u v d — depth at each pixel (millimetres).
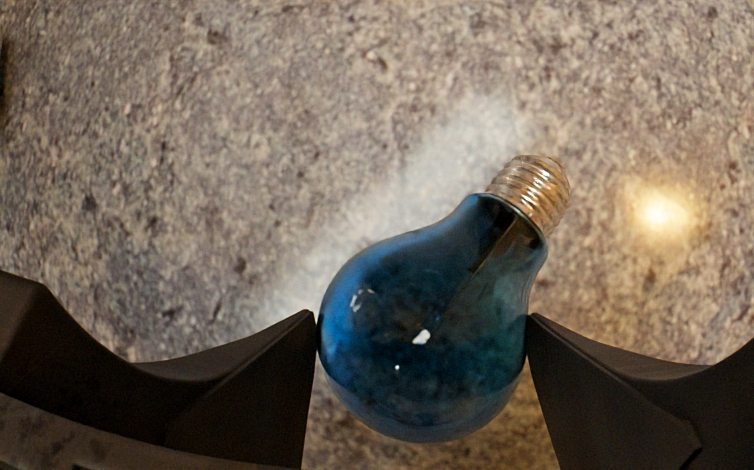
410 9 192
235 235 147
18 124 122
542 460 152
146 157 142
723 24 232
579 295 177
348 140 170
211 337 132
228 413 56
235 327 136
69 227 122
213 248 142
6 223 109
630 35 216
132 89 147
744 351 52
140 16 155
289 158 162
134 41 152
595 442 87
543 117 195
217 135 155
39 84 131
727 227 202
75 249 120
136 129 144
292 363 93
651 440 67
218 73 161
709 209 202
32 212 116
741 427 50
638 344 177
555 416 110
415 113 181
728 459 51
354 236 161
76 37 142
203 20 165
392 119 178
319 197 161
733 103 221
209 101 157
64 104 134
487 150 184
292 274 149
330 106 172
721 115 217
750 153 216
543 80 199
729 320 189
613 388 81
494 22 201
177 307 130
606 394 83
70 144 131
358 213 164
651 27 221
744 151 215
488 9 202
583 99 202
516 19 204
